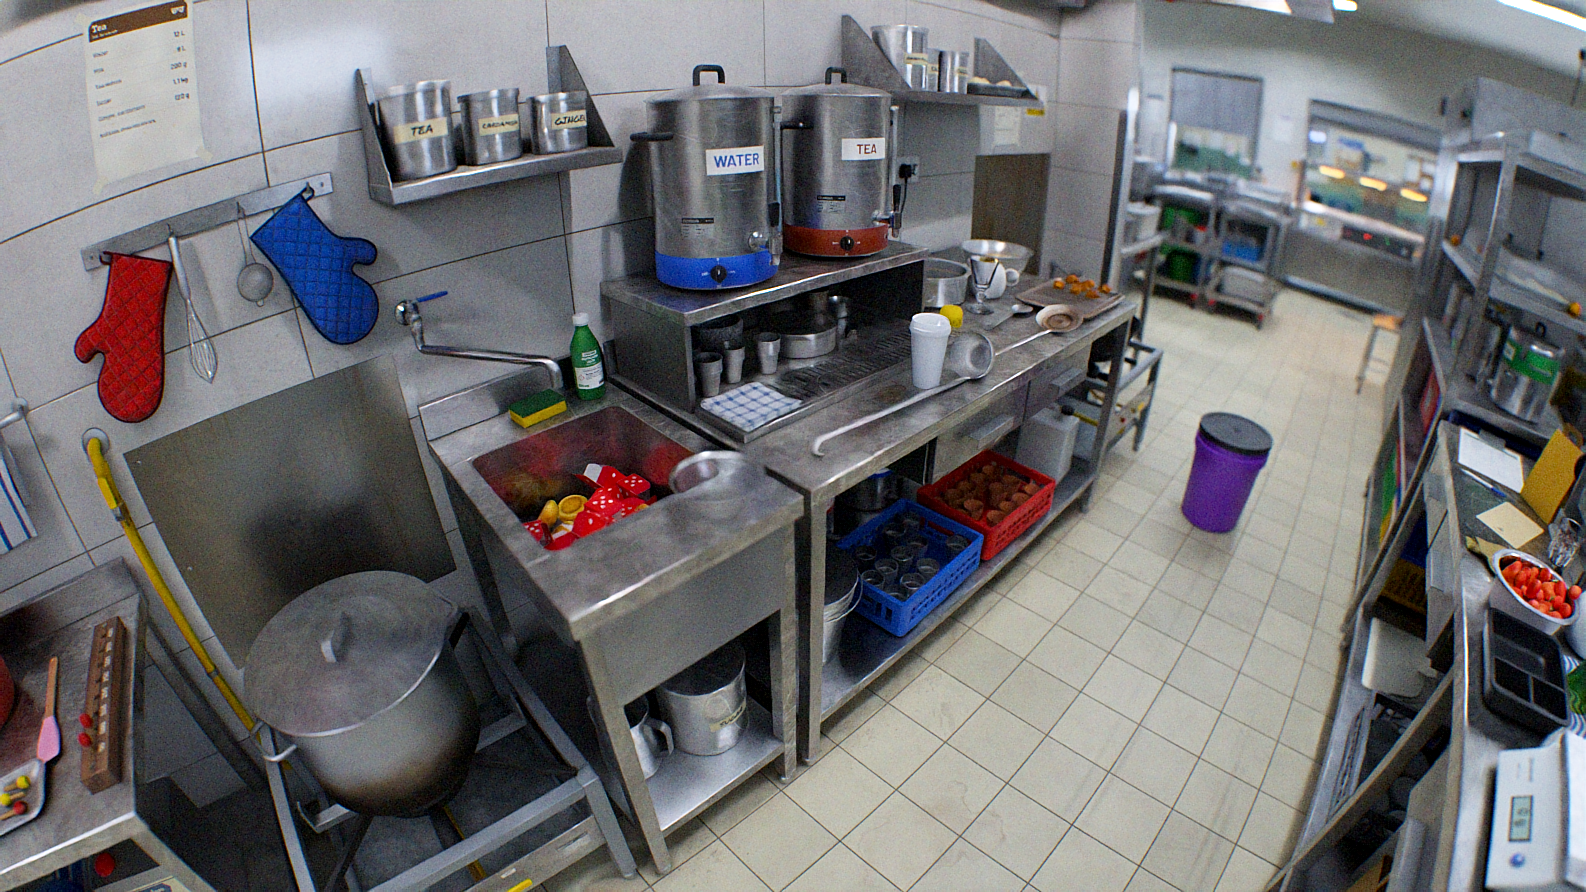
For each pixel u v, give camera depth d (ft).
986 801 4.721
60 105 1.892
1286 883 3.087
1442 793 1.740
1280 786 4.356
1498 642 2.126
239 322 3.149
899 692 5.805
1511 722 1.718
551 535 3.887
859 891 4.104
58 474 2.451
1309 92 16.625
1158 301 16.492
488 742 4.004
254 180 2.939
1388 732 3.770
